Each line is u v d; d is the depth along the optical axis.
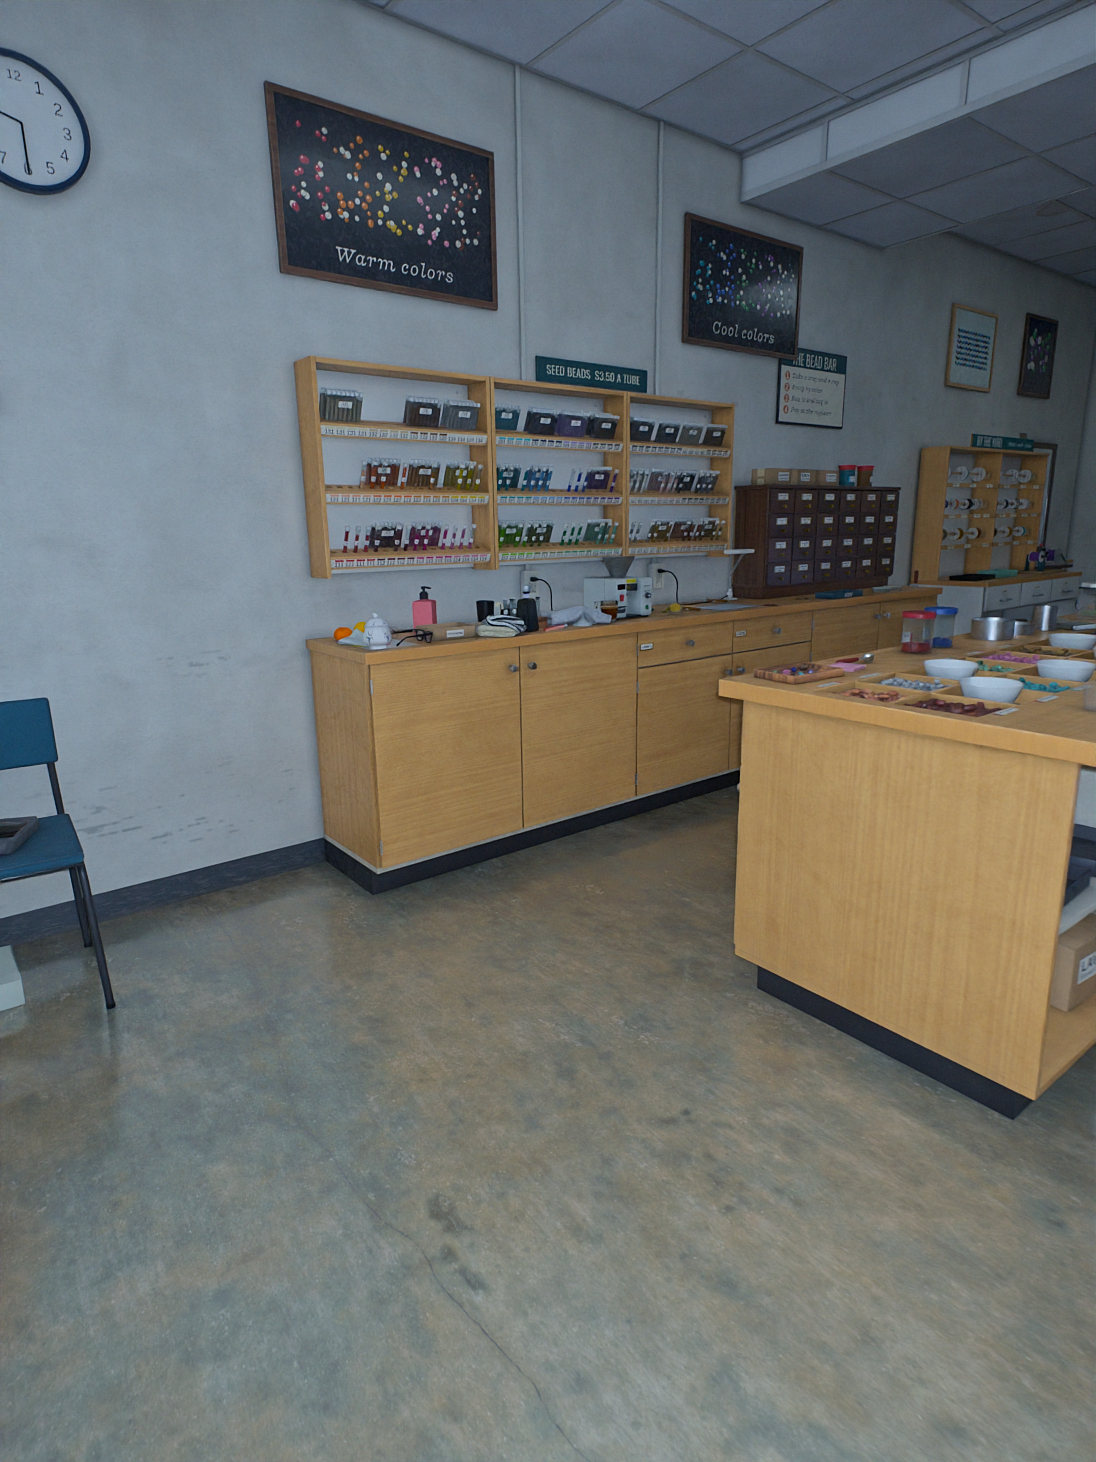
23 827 2.354
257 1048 2.175
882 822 1.974
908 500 5.583
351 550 3.127
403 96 3.059
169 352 2.729
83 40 2.464
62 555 2.641
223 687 3.015
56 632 2.666
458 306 3.331
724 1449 1.230
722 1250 1.556
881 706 1.888
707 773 4.016
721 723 4.017
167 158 2.638
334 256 2.986
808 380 4.714
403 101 3.062
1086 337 6.762
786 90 3.541
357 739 2.960
